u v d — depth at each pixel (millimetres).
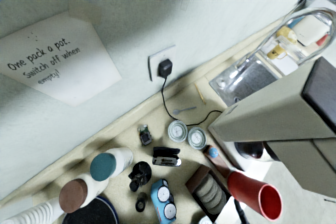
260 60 635
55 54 95
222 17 244
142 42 162
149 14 131
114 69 165
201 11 185
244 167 335
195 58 344
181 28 191
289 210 1051
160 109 444
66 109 160
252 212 1032
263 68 627
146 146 384
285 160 182
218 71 558
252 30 518
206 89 504
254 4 290
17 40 68
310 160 142
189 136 398
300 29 765
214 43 343
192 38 240
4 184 176
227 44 440
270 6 394
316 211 1054
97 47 120
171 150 354
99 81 162
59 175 309
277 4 431
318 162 133
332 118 104
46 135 169
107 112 254
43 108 129
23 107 109
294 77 175
